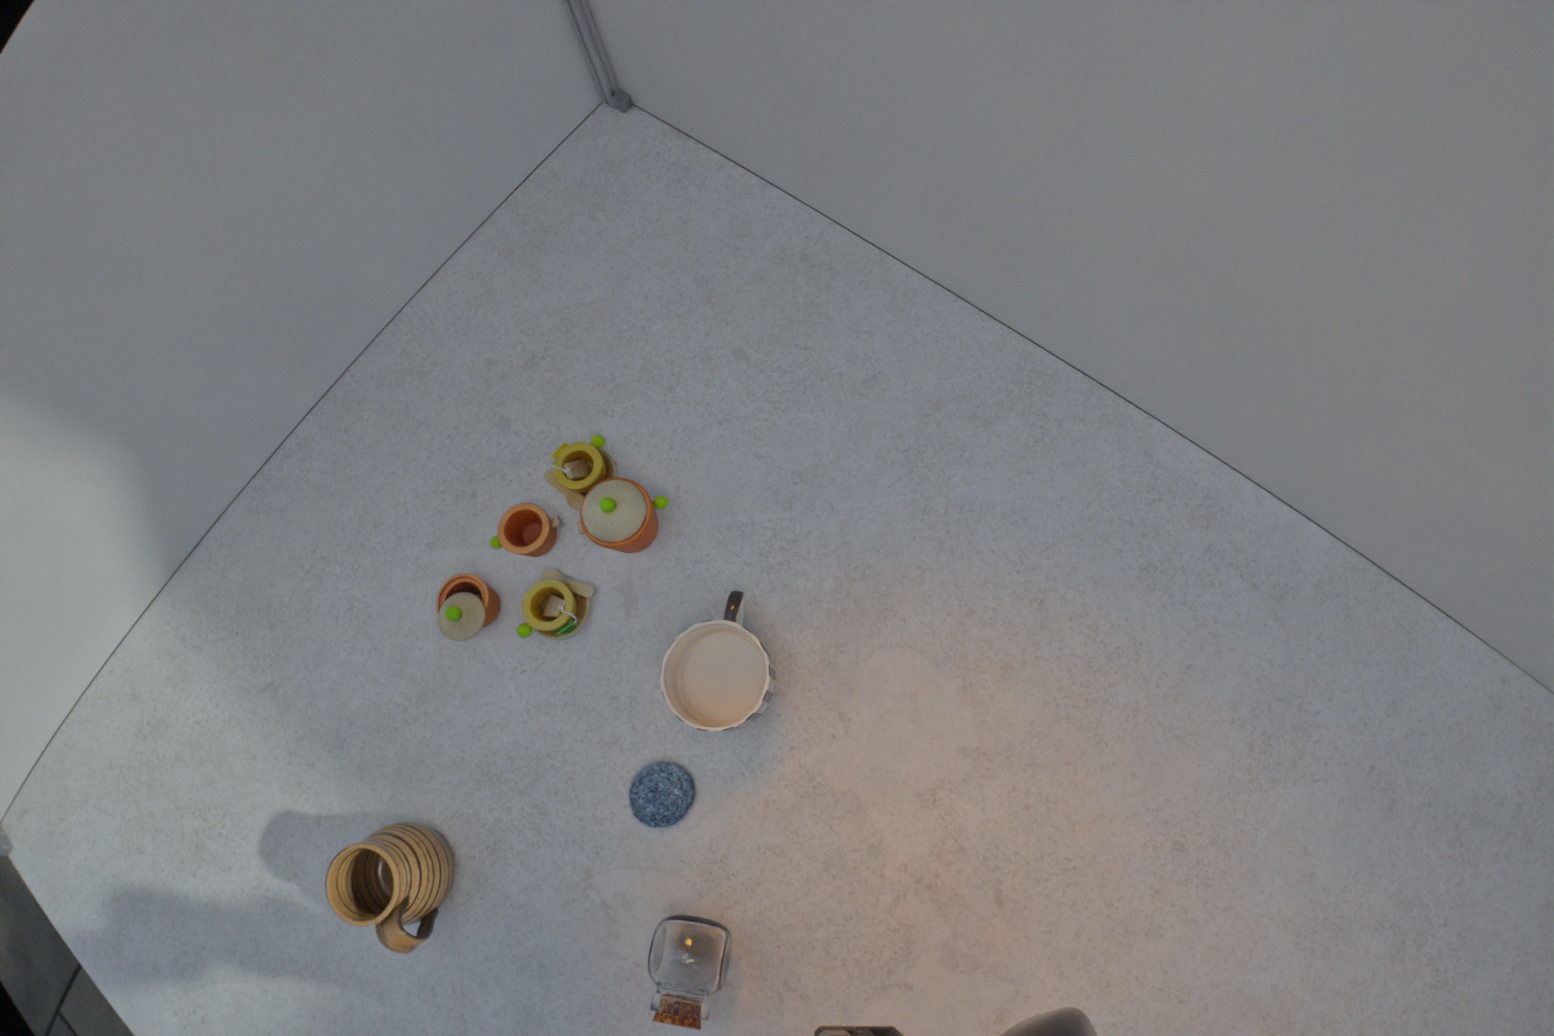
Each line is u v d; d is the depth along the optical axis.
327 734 0.816
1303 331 0.615
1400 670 0.771
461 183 0.911
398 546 0.868
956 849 0.753
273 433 0.893
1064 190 0.663
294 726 0.820
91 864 0.787
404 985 0.743
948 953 0.728
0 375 0.581
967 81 0.628
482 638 0.835
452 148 0.869
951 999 0.717
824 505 0.853
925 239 0.859
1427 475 0.645
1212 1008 0.698
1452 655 0.771
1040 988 0.714
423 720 0.815
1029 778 0.767
